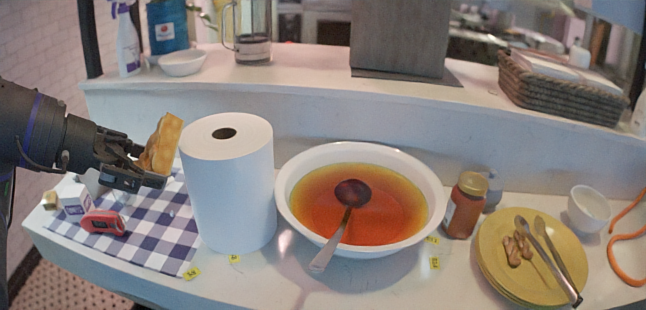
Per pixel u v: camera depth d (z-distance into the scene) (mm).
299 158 662
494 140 672
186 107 745
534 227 589
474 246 555
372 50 734
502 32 2782
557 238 550
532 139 652
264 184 527
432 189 595
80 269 567
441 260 561
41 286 1265
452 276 527
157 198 681
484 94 683
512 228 595
